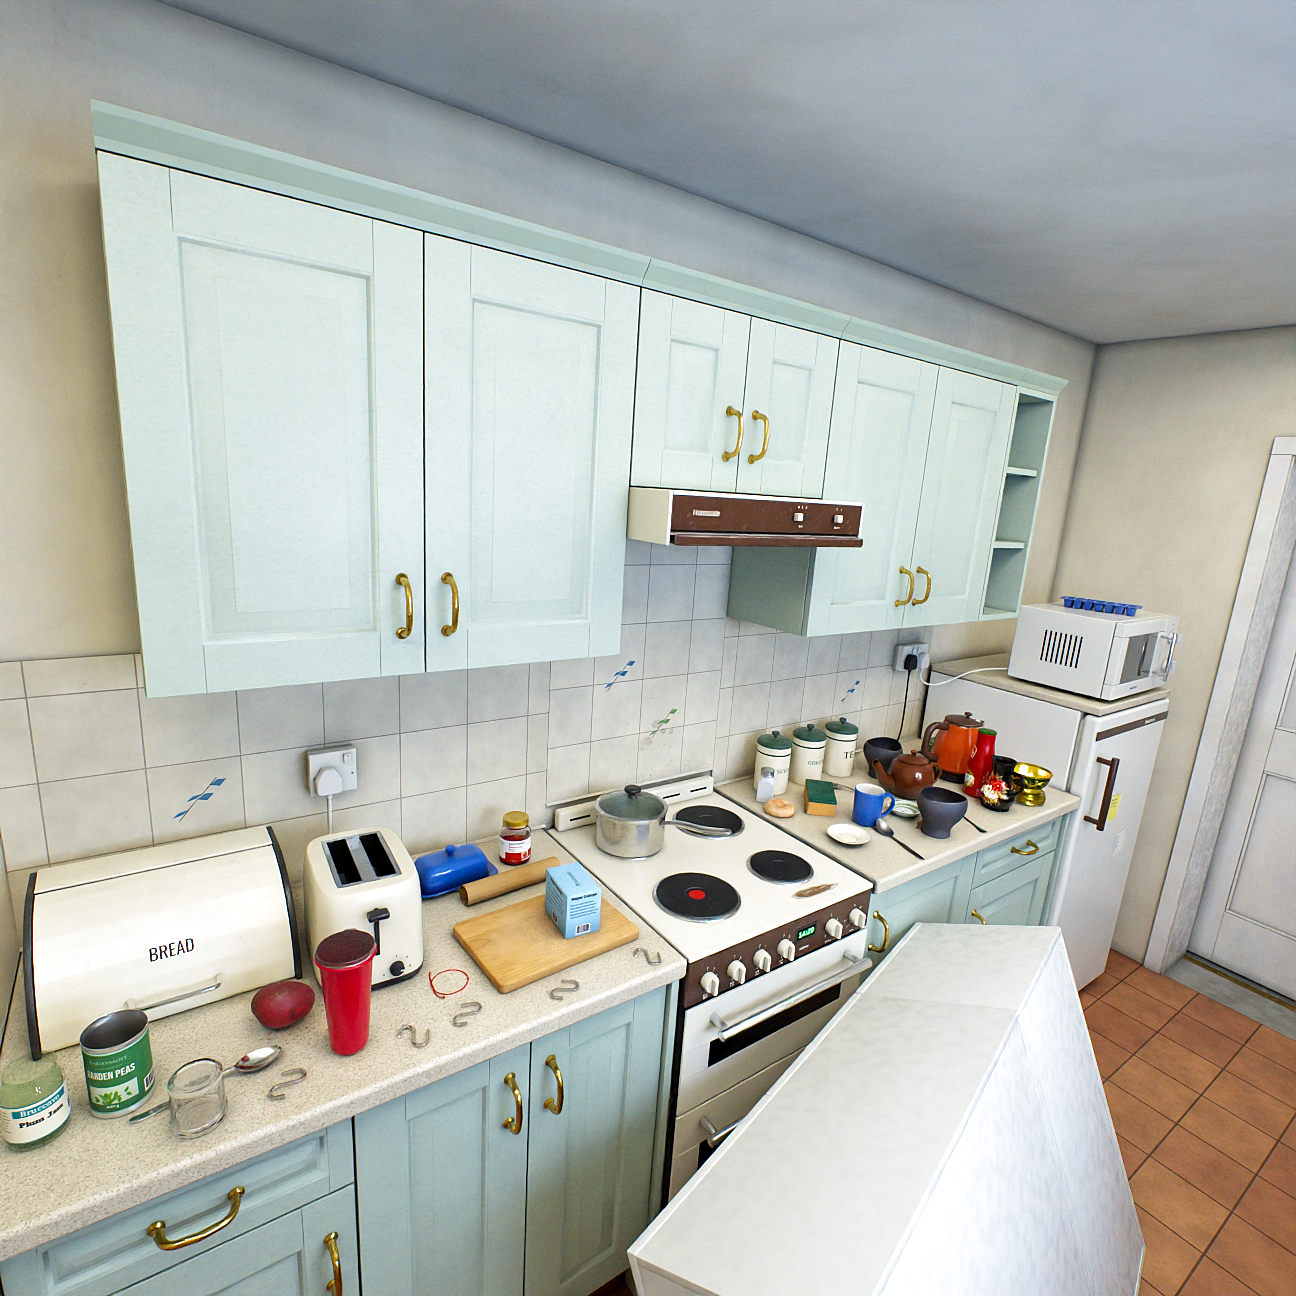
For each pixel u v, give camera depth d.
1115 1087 2.284
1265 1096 2.281
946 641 2.728
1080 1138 1.480
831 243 1.954
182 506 0.994
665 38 1.104
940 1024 1.398
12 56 1.012
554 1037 1.250
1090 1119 1.547
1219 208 1.555
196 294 0.955
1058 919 2.369
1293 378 2.407
